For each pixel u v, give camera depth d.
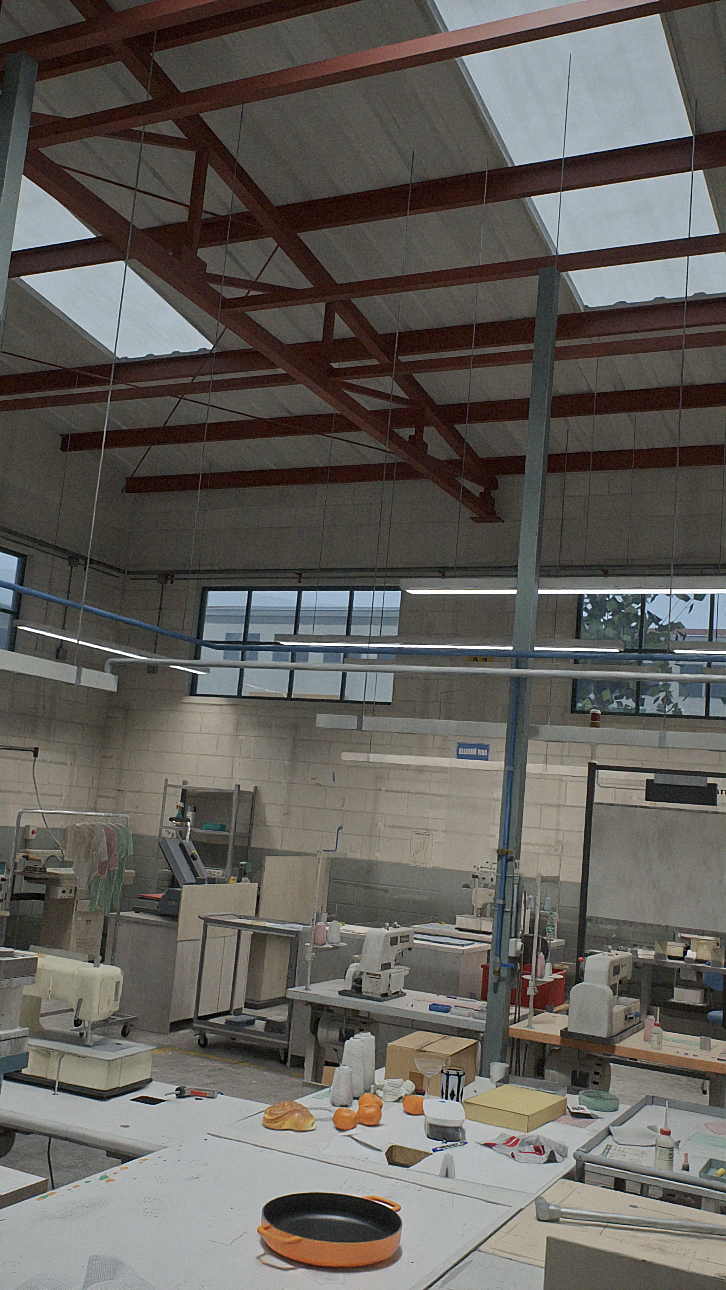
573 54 5.570
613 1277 0.540
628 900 6.699
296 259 7.102
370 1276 2.158
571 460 9.787
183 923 8.077
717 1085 4.775
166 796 11.133
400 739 10.187
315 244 7.315
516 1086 3.675
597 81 5.703
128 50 5.556
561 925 9.302
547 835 9.477
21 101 4.175
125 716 11.505
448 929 9.136
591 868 6.822
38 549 10.652
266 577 11.045
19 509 10.457
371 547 10.635
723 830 6.541
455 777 9.903
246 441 10.525
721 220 6.550
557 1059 5.008
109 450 11.168
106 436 10.719
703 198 6.442
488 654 5.126
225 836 10.778
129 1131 2.989
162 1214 2.380
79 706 11.231
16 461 10.423
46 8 5.676
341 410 7.678
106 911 7.753
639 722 9.294
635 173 6.053
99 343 9.106
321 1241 2.168
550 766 8.871
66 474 11.018
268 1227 2.224
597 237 6.948
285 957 9.614
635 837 6.744
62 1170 4.964
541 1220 2.513
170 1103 3.293
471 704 9.955
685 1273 0.527
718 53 5.368
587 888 6.804
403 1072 3.642
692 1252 2.400
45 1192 2.572
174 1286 2.038
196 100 4.414
